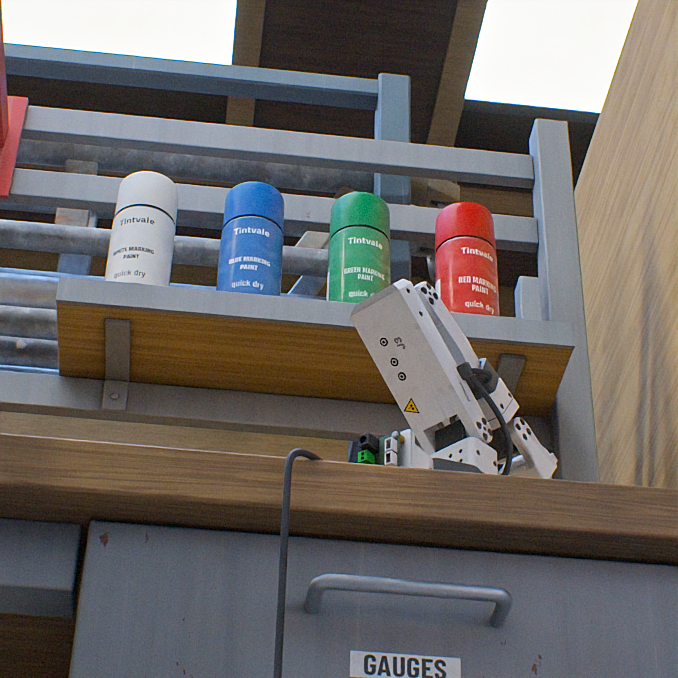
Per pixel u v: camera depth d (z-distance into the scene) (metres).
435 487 1.064
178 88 2.012
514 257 4.630
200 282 4.601
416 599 1.043
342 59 4.044
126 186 1.712
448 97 4.116
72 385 1.633
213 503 1.038
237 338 1.590
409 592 1.004
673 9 1.894
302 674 1.000
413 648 1.021
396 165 1.880
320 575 1.045
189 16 4.396
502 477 1.075
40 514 1.053
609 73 4.535
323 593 1.037
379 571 1.052
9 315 1.873
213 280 4.612
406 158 1.888
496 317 1.602
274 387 1.653
